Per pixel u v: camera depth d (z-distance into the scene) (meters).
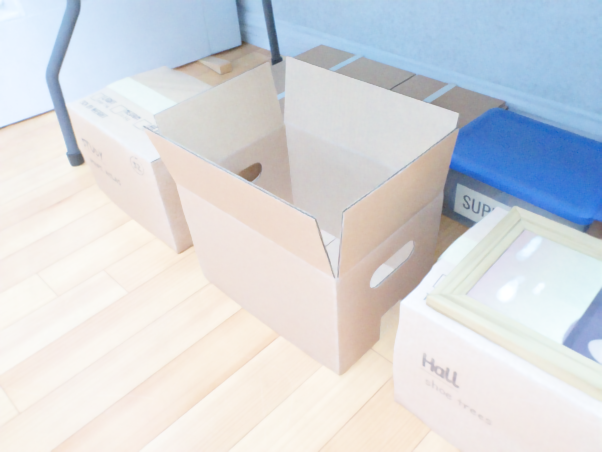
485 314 0.542
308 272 0.649
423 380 0.631
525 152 0.907
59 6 1.292
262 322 0.830
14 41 1.270
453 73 1.220
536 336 0.522
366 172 0.819
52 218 1.061
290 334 0.778
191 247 0.970
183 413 0.721
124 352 0.803
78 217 1.058
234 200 0.658
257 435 0.690
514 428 0.559
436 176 0.683
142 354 0.798
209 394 0.740
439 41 1.212
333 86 0.794
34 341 0.830
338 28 1.403
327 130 0.835
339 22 1.390
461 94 1.158
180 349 0.801
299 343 0.773
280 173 0.939
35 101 1.364
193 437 0.694
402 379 0.663
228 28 1.590
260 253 0.711
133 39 1.437
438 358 0.586
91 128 0.948
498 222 0.646
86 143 1.011
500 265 0.600
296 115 0.870
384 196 0.597
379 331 0.773
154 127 0.905
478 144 0.934
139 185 0.906
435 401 0.639
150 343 0.813
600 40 0.977
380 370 0.752
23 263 0.966
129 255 0.965
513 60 1.112
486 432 0.602
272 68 1.318
